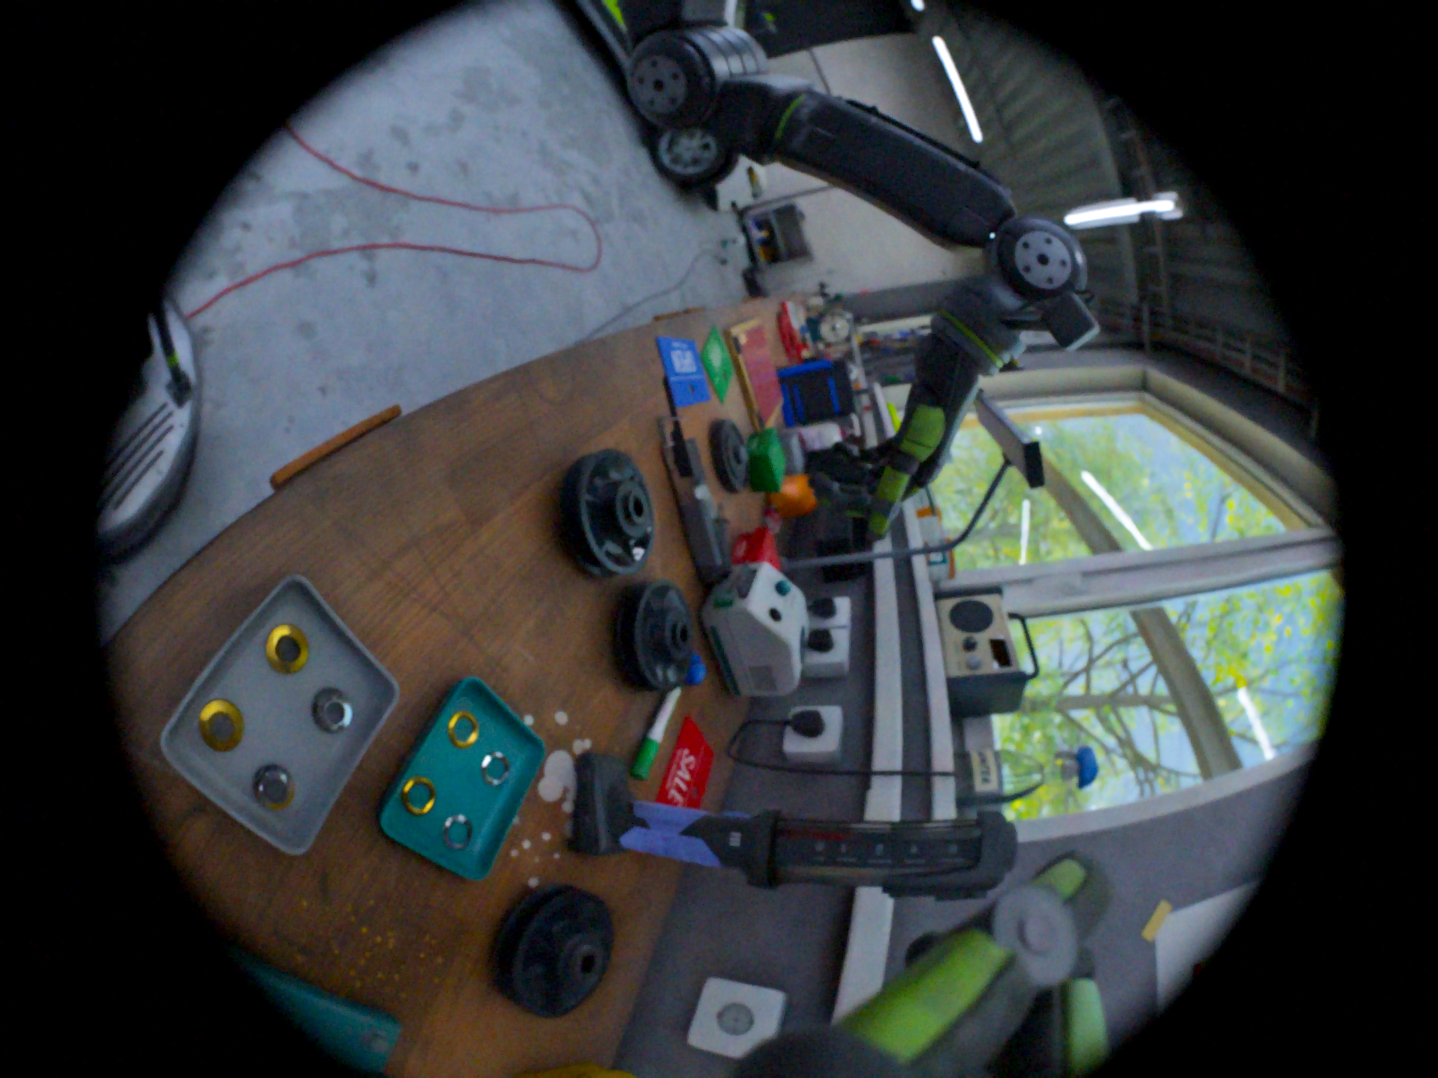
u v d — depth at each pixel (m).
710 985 0.318
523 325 1.504
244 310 0.513
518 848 0.272
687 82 0.176
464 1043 0.156
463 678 0.261
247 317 0.527
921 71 3.086
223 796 0.095
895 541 1.037
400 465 0.228
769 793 0.610
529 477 0.339
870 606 0.880
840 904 0.393
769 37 3.236
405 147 0.808
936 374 0.246
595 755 0.352
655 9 0.127
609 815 0.324
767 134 0.202
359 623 0.196
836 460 1.269
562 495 0.355
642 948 0.375
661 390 0.570
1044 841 0.352
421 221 0.976
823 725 0.622
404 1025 0.128
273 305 0.589
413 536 0.236
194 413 0.358
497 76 1.068
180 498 0.440
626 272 2.268
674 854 0.293
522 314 1.495
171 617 0.091
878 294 5.579
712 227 3.977
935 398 0.253
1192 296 1.338
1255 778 0.307
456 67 0.836
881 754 0.546
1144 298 1.710
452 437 0.267
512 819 0.256
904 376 2.313
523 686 0.312
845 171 0.201
